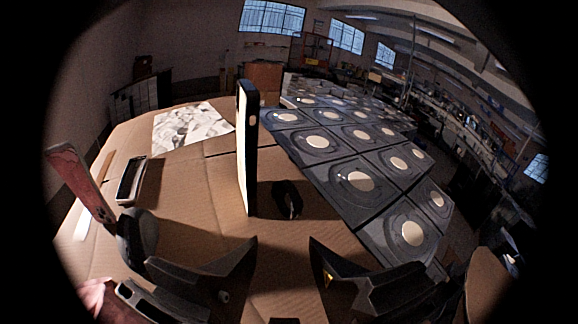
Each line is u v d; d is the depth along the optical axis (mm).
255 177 166
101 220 87
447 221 231
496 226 580
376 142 479
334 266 69
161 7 1358
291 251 178
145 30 1546
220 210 208
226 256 74
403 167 381
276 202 231
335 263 72
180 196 209
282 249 179
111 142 257
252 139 141
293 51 4410
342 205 257
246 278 78
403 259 176
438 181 2145
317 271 86
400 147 484
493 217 789
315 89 1402
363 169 346
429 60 4587
